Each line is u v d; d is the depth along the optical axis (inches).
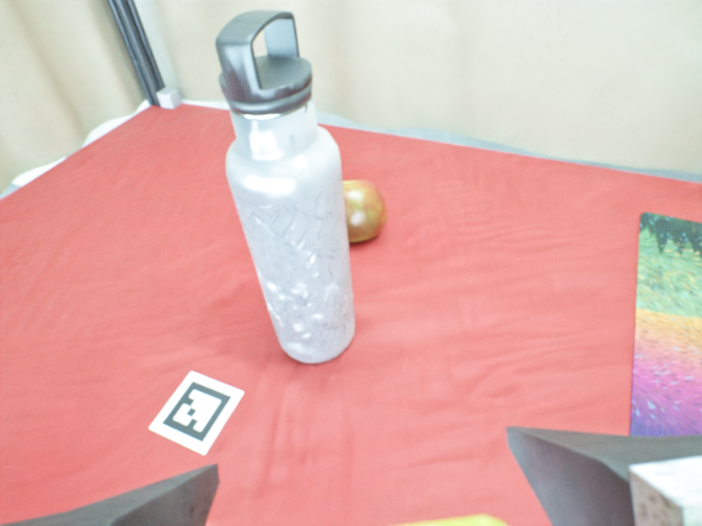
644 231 18.23
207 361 15.28
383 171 23.02
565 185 21.05
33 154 25.41
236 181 9.93
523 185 21.28
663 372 13.63
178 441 13.27
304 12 24.29
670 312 15.22
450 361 14.59
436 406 13.49
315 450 12.79
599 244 18.02
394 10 21.66
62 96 26.06
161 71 31.12
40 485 12.60
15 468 13.01
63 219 22.02
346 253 12.42
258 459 12.72
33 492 12.47
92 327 16.77
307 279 11.72
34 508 12.15
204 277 18.29
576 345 14.68
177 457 12.92
